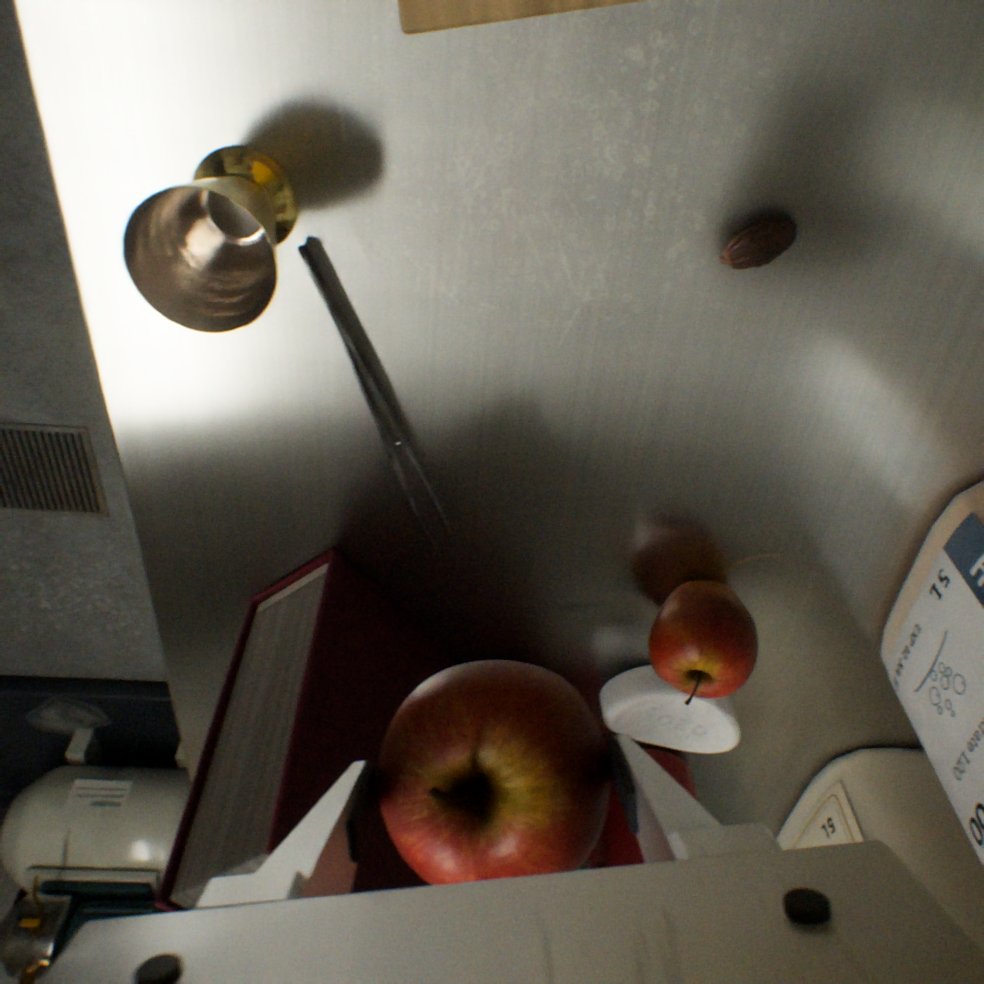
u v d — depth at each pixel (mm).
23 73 1142
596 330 398
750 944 108
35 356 1394
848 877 120
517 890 125
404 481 442
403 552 478
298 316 391
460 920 119
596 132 345
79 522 1602
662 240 372
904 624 487
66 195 357
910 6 320
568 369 410
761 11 320
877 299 391
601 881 125
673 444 437
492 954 111
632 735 535
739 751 591
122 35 321
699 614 454
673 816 162
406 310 390
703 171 355
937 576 456
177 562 479
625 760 202
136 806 1770
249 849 343
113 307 387
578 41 325
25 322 1358
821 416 428
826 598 504
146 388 412
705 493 456
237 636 515
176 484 447
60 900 1663
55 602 1724
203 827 374
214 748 414
